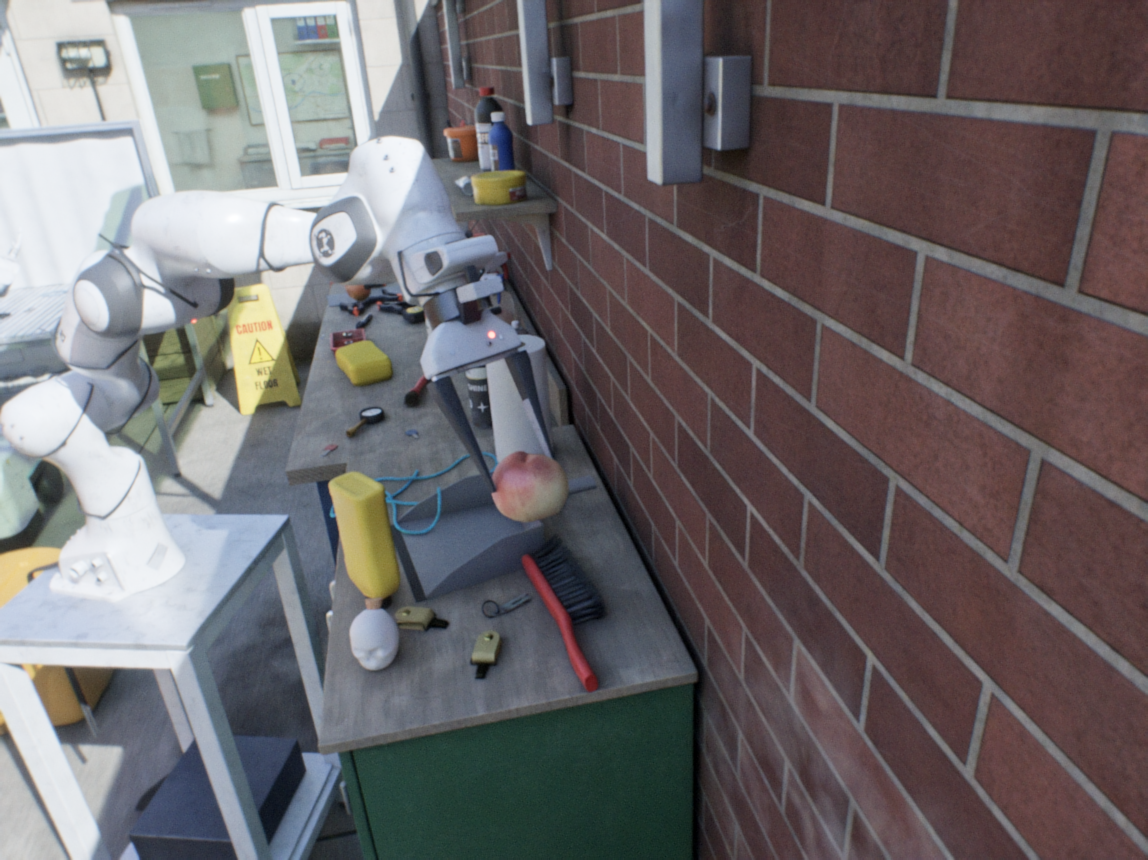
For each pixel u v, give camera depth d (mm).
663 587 1180
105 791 2032
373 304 2764
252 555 1502
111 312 1051
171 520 1638
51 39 3974
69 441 1267
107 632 1320
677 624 1131
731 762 972
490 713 974
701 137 697
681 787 1118
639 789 1102
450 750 1005
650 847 1156
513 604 1155
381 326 2532
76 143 3714
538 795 1068
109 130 3726
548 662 1045
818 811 731
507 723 1006
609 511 1373
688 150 699
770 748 831
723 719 979
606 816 1111
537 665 1041
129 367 1269
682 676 1012
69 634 1322
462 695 1001
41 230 3831
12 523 2988
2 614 1383
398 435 1795
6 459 2994
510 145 1830
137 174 3820
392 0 4198
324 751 947
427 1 4232
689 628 1072
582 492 1437
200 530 1595
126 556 1394
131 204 3873
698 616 1022
